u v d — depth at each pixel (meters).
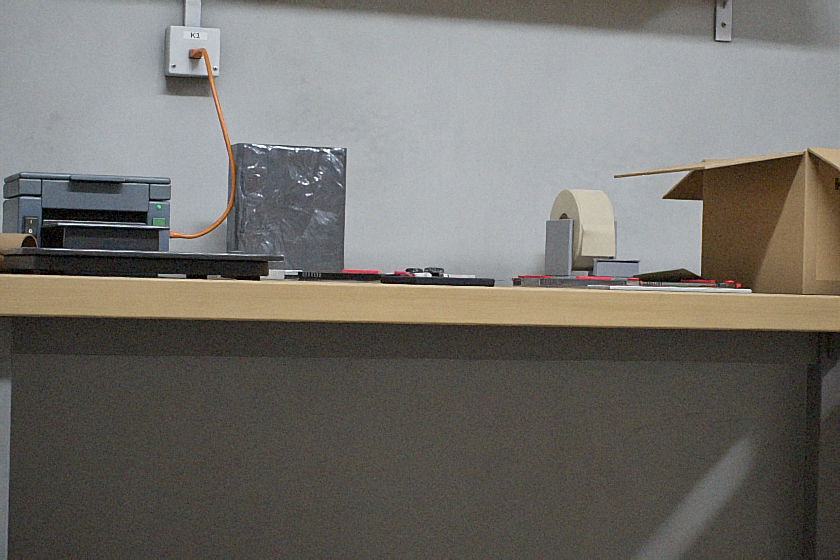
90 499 2.391
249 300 1.736
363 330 2.431
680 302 1.871
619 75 2.611
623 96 2.614
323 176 2.320
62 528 2.380
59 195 2.138
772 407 2.689
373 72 2.502
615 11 2.609
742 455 2.675
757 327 1.898
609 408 2.611
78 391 2.385
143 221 2.188
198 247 2.431
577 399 2.596
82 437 2.387
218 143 2.438
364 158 2.499
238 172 2.288
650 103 2.626
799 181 2.049
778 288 2.086
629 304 1.854
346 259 2.492
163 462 2.419
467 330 2.475
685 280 2.135
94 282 1.692
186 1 2.410
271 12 2.458
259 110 2.455
